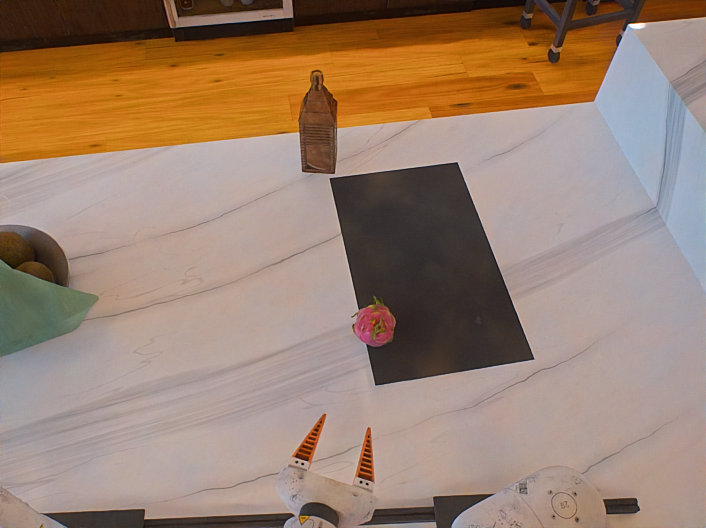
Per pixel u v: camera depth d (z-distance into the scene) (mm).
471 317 1173
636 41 1333
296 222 1304
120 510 943
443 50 3028
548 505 653
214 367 1110
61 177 1371
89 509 968
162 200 1336
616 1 2978
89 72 2904
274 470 1006
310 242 1274
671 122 1252
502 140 1453
